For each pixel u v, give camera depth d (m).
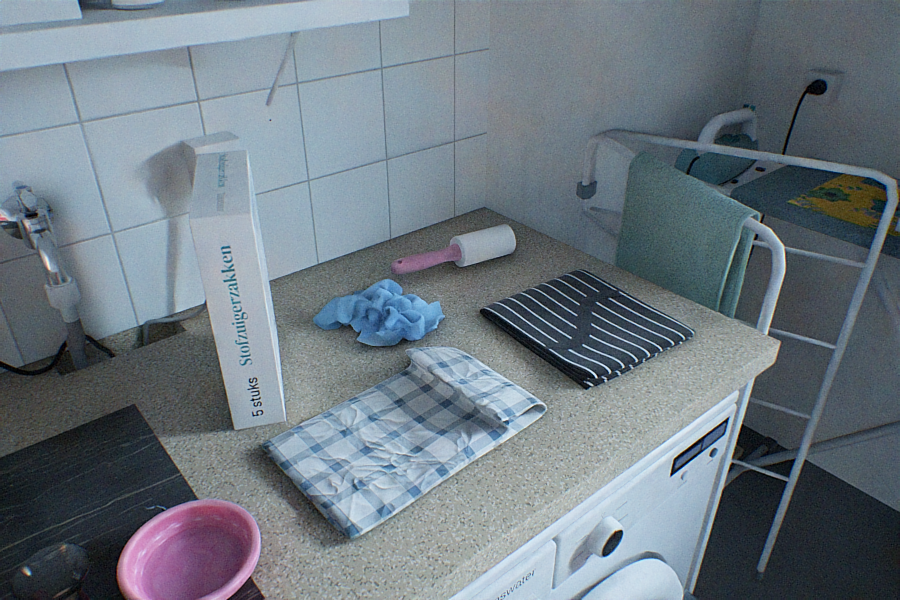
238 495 0.723
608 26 1.392
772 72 1.745
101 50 0.638
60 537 0.677
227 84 0.941
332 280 1.116
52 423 0.822
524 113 1.340
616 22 1.402
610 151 1.566
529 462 0.761
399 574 0.638
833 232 1.336
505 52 1.246
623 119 1.548
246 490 0.729
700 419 0.931
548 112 1.383
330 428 0.797
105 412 0.839
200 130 0.943
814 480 1.975
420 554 0.657
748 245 1.033
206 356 0.937
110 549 0.664
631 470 0.851
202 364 0.922
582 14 1.331
